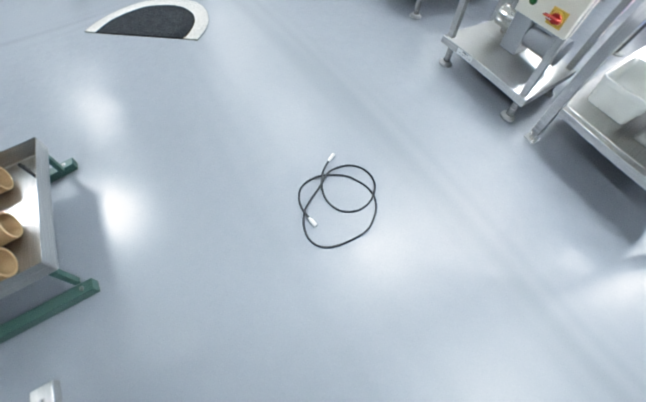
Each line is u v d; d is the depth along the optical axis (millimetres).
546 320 832
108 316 822
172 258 927
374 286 898
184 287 882
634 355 775
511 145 1189
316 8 1698
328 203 1031
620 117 964
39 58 1503
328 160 1113
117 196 1036
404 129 1212
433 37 1574
